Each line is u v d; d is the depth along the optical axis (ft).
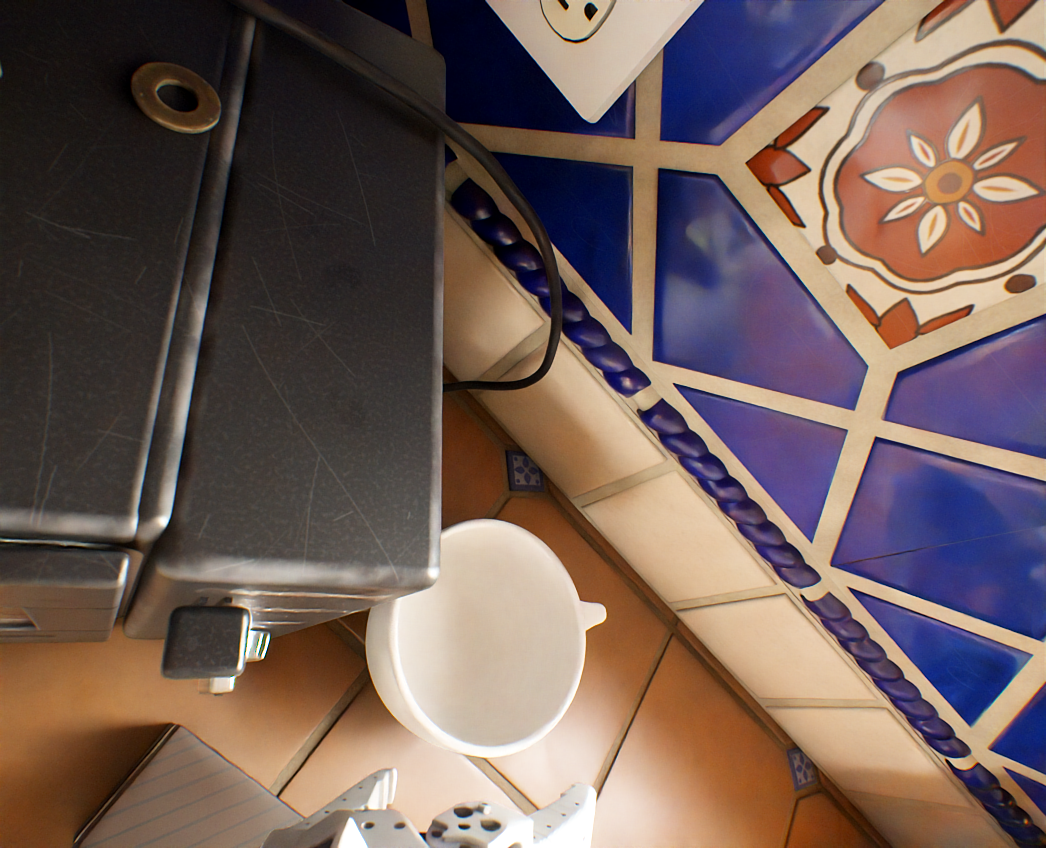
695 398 1.146
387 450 0.576
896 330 0.885
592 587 1.502
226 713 1.024
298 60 0.672
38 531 0.426
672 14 0.767
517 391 1.399
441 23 0.961
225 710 1.025
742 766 1.567
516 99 0.971
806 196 0.841
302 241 0.601
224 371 0.520
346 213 0.639
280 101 0.642
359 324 0.604
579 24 0.826
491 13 0.912
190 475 0.481
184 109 0.581
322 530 0.520
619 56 0.829
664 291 1.042
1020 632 1.090
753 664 1.561
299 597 0.574
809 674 1.467
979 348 0.842
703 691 1.580
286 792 1.032
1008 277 0.776
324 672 1.124
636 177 0.956
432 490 0.588
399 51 0.761
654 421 1.204
